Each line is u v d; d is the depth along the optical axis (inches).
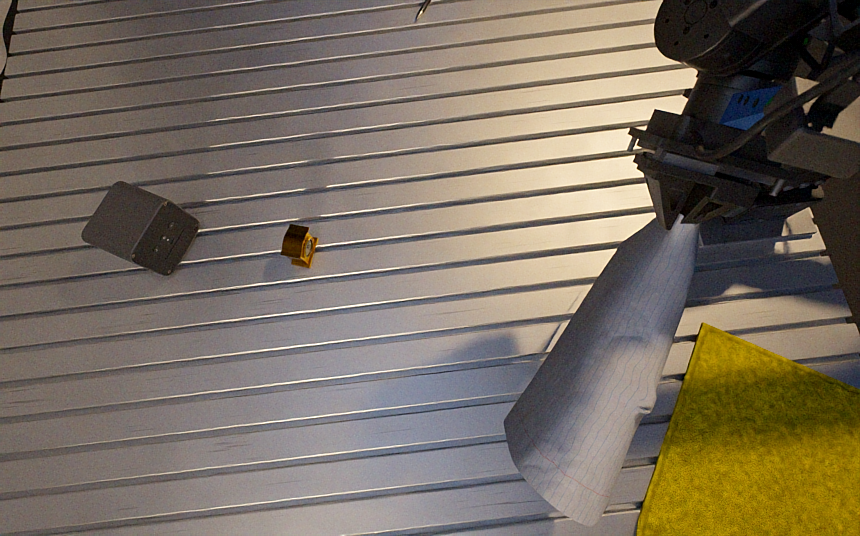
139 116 27.65
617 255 20.06
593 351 15.16
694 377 21.89
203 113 27.53
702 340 22.37
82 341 24.22
